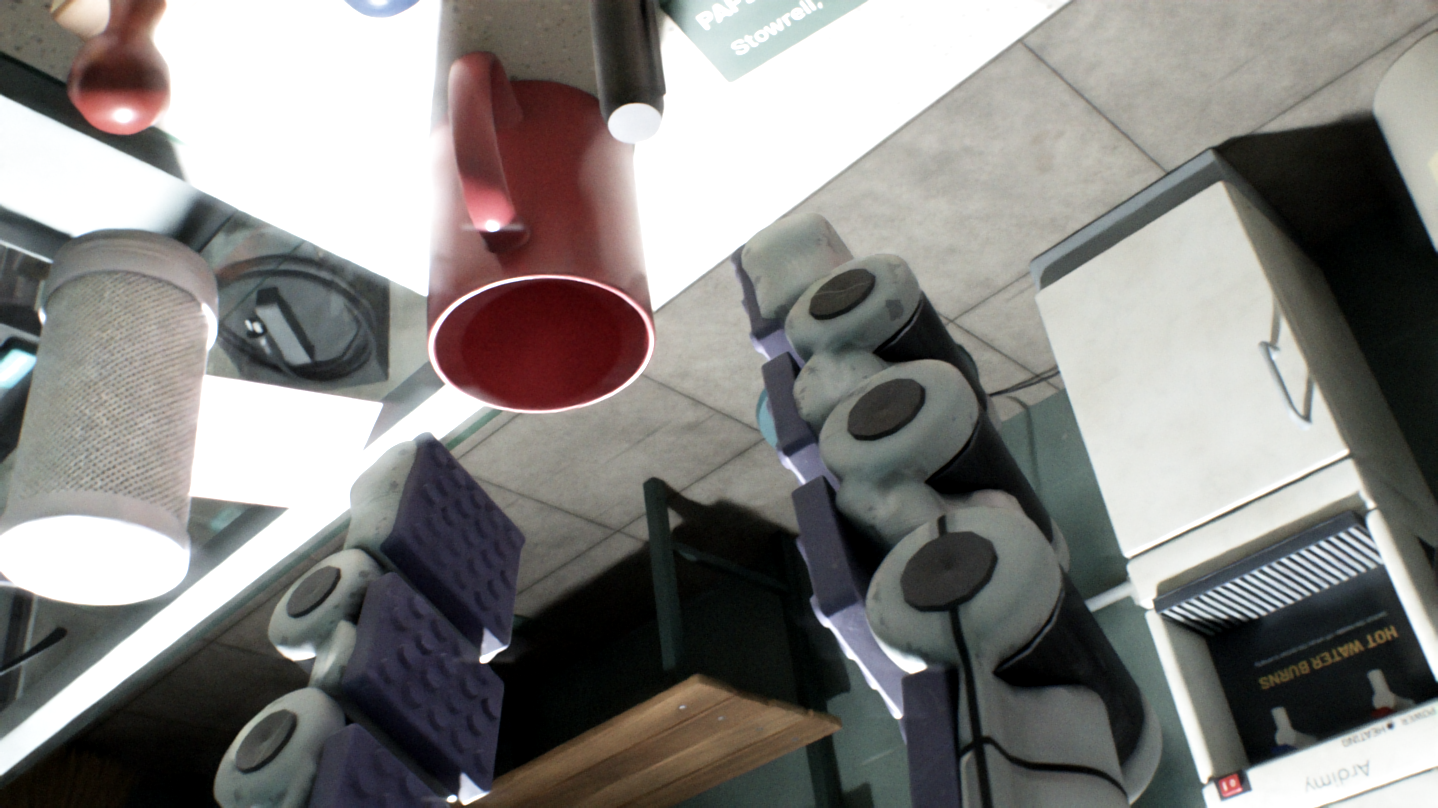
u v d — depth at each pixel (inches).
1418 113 69.22
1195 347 70.64
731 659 107.43
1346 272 81.55
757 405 90.45
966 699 3.69
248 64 19.18
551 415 89.48
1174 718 79.76
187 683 115.90
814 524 4.65
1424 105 68.91
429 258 19.22
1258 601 66.70
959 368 5.72
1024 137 73.15
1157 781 79.19
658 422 91.53
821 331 5.53
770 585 101.18
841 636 4.35
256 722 5.73
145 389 20.05
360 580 6.23
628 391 88.22
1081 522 88.80
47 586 19.85
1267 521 64.64
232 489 27.86
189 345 21.19
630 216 19.45
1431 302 77.19
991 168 74.83
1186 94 71.86
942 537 4.14
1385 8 68.38
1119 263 75.91
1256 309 68.88
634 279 18.65
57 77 18.99
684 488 98.90
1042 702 3.83
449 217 18.93
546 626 114.69
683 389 88.71
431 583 6.55
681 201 22.39
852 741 96.08
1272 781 60.34
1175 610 68.12
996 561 3.96
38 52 18.61
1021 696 3.83
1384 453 68.01
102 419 19.45
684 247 23.33
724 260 78.63
